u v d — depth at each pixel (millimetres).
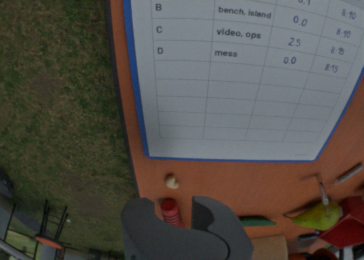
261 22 163
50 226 2954
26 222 3074
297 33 166
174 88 217
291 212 428
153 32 175
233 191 361
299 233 537
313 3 143
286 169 314
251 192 363
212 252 118
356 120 238
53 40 914
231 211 167
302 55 181
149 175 334
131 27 173
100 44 948
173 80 210
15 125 1352
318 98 214
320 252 587
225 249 120
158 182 347
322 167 311
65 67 1031
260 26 166
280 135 257
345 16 145
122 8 163
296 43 173
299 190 360
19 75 1049
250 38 175
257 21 163
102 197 2017
